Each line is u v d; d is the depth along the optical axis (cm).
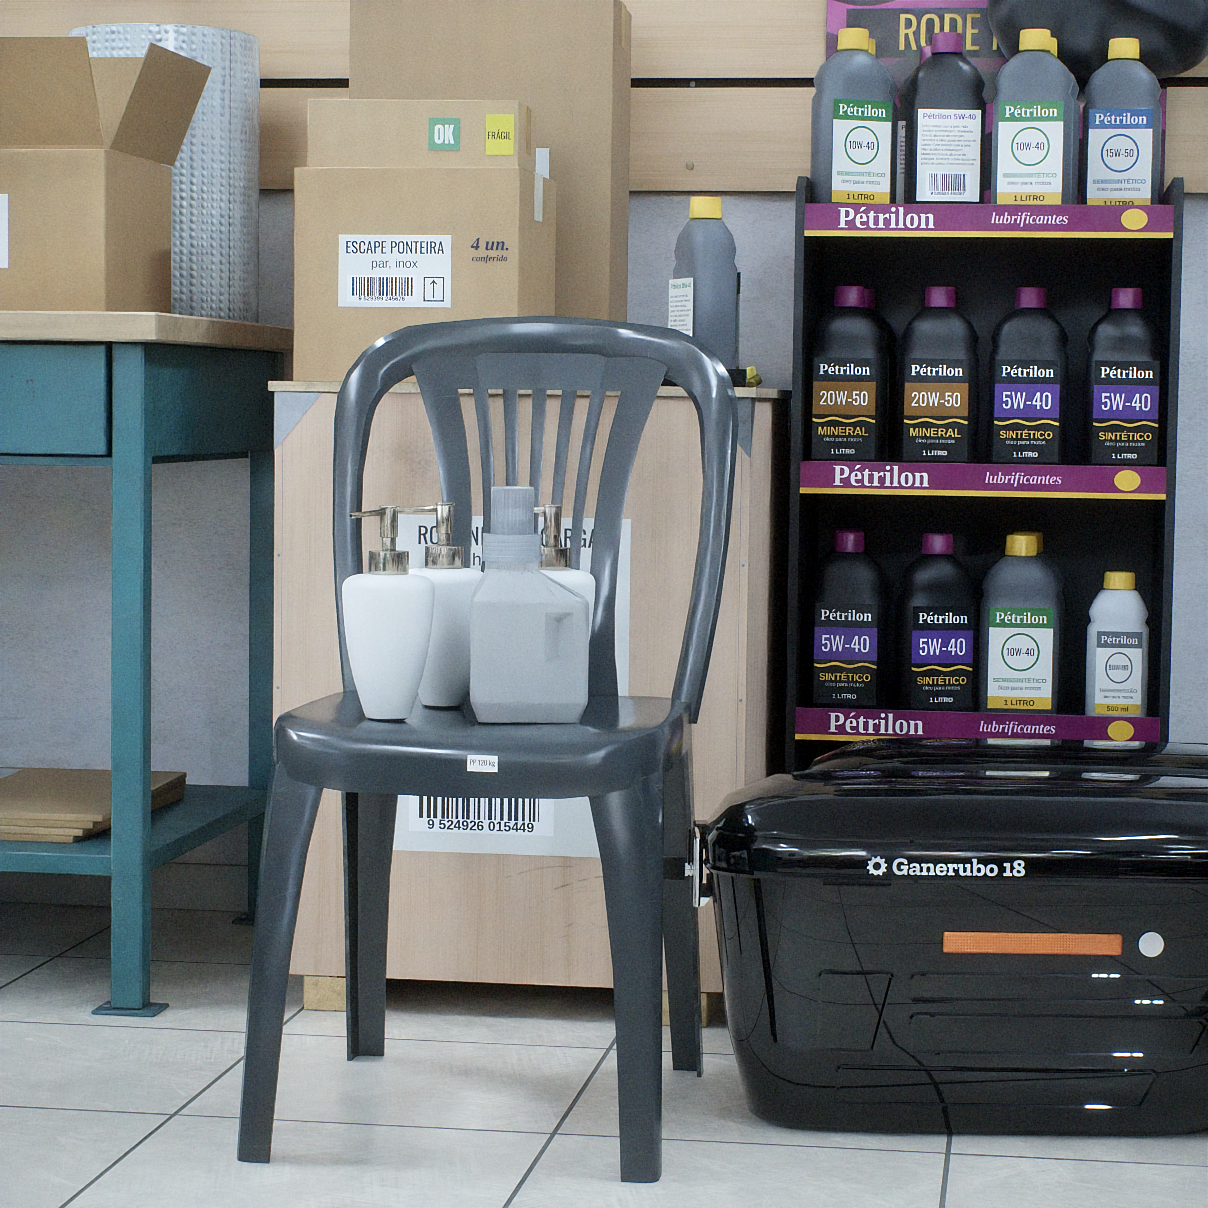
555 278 392.1
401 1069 333.2
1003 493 374.8
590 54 389.4
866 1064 304.3
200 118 396.8
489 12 390.8
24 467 433.8
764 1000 305.0
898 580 412.4
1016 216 372.2
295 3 420.8
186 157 396.3
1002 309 407.8
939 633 379.8
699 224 361.3
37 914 429.1
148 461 358.0
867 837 302.1
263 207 426.0
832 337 380.8
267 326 400.5
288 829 292.6
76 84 353.2
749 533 353.7
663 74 413.9
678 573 354.0
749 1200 280.5
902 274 409.4
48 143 358.2
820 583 383.2
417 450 357.6
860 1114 305.3
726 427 327.5
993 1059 304.0
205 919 426.9
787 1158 296.3
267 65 422.0
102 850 364.4
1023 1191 285.2
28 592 435.1
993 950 302.3
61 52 351.0
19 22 426.9
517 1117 311.7
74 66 351.8
